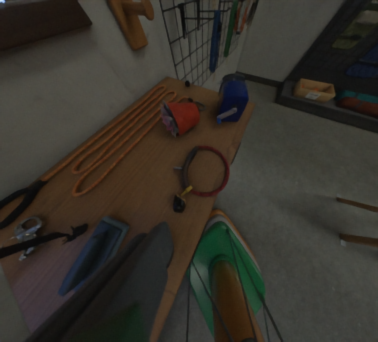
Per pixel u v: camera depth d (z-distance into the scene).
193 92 0.408
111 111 0.342
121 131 0.321
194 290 0.496
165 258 0.071
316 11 0.991
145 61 0.368
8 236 0.200
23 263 0.180
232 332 0.265
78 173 0.252
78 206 0.222
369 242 0.629
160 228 0.081
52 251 0.187
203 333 0.577
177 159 0.268
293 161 1.051
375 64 0.942
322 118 1.319
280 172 1.000
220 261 0.512
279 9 1.082
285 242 0.751
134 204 0.220
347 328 0.570
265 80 1.670
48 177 0.247
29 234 0.192
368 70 0.991
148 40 0.347
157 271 0.056
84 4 0.211
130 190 0.234
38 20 0.169
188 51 0.538
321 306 0.608
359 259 0.697
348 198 0.875
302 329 0.573
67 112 0.256
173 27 0.405
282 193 0.910
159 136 0.307
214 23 0.417
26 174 0.242
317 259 0.704
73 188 0.232
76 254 0.184
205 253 0.558
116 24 0.264
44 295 0.162
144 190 0.233
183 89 0.421
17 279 0.171
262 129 1.263
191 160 0.253
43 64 0.200
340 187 0.918
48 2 0.170
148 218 0.207
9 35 0.156
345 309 0.601
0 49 0.155
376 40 0.946
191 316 0.606
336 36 1.030
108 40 0.264
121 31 0.278
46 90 0.216
